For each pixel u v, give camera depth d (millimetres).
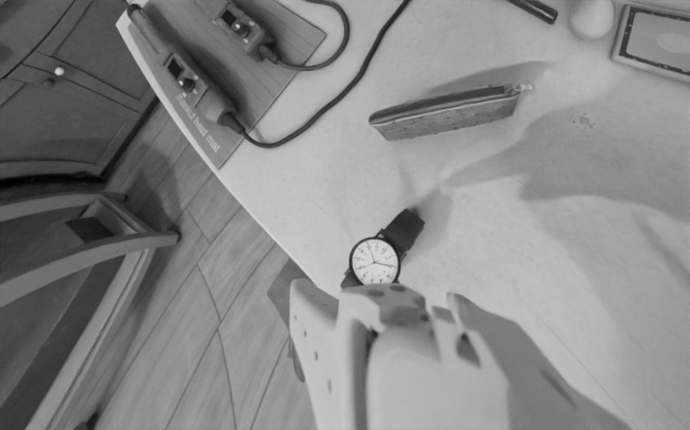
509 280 197
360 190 274
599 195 202
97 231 986
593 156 214
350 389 82
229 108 343
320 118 330
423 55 324
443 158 263
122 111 1257
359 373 84
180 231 1062
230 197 1080
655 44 230
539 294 191
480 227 219
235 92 382
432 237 228
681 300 180
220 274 927
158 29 469
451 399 64
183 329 890
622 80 231
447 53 315
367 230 251
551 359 181
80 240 927
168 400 836
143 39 511
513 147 242
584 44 259
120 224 1009
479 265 206
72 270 761
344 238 253
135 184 1258
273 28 412
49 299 867
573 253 194
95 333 859
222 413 777
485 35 308
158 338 909
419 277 215
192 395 817
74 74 1048
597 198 202
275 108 355
